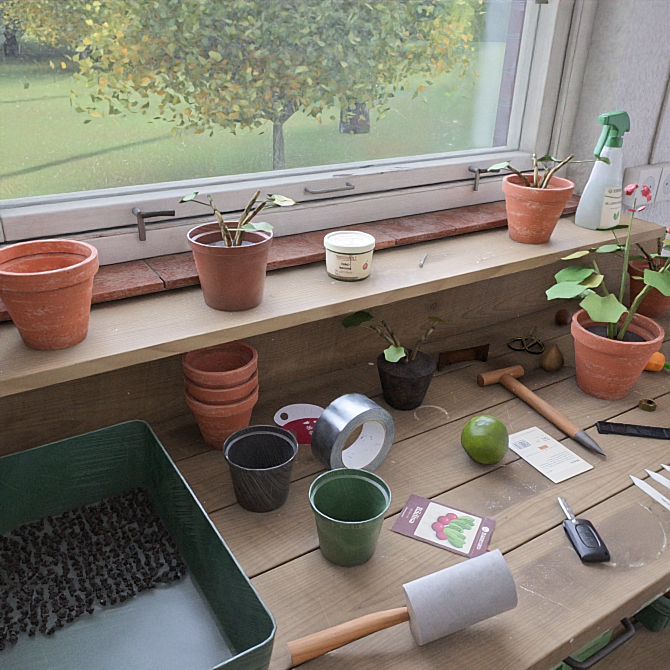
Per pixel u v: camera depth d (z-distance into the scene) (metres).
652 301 1.437
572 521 0.842
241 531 0.832
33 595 0.729
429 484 0.925
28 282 0.731
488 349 1.244
